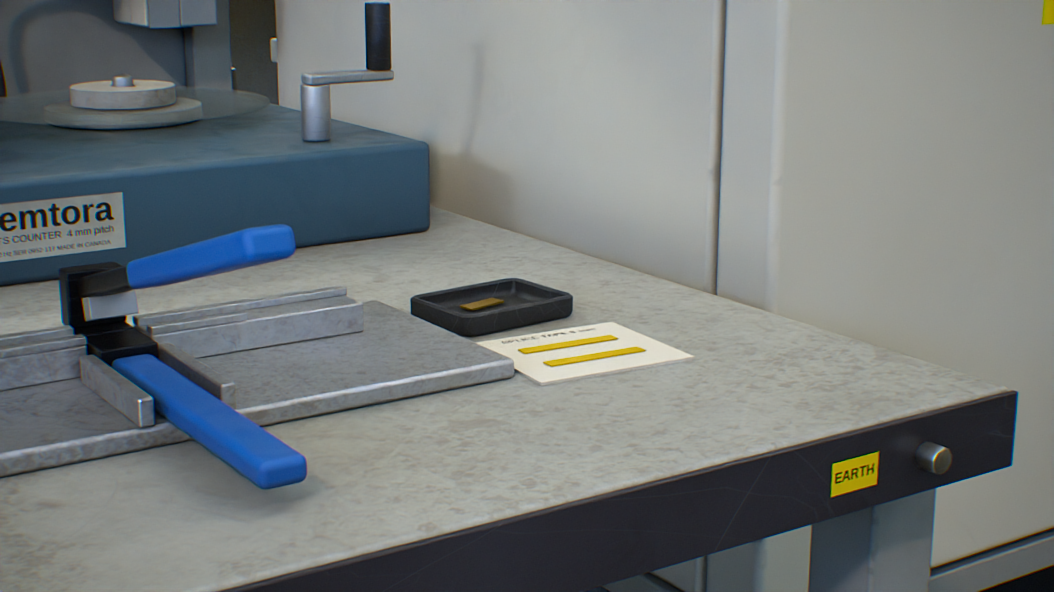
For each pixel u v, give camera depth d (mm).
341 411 545
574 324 659
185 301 695
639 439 517
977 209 796
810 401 557
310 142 827
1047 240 833
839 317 755
